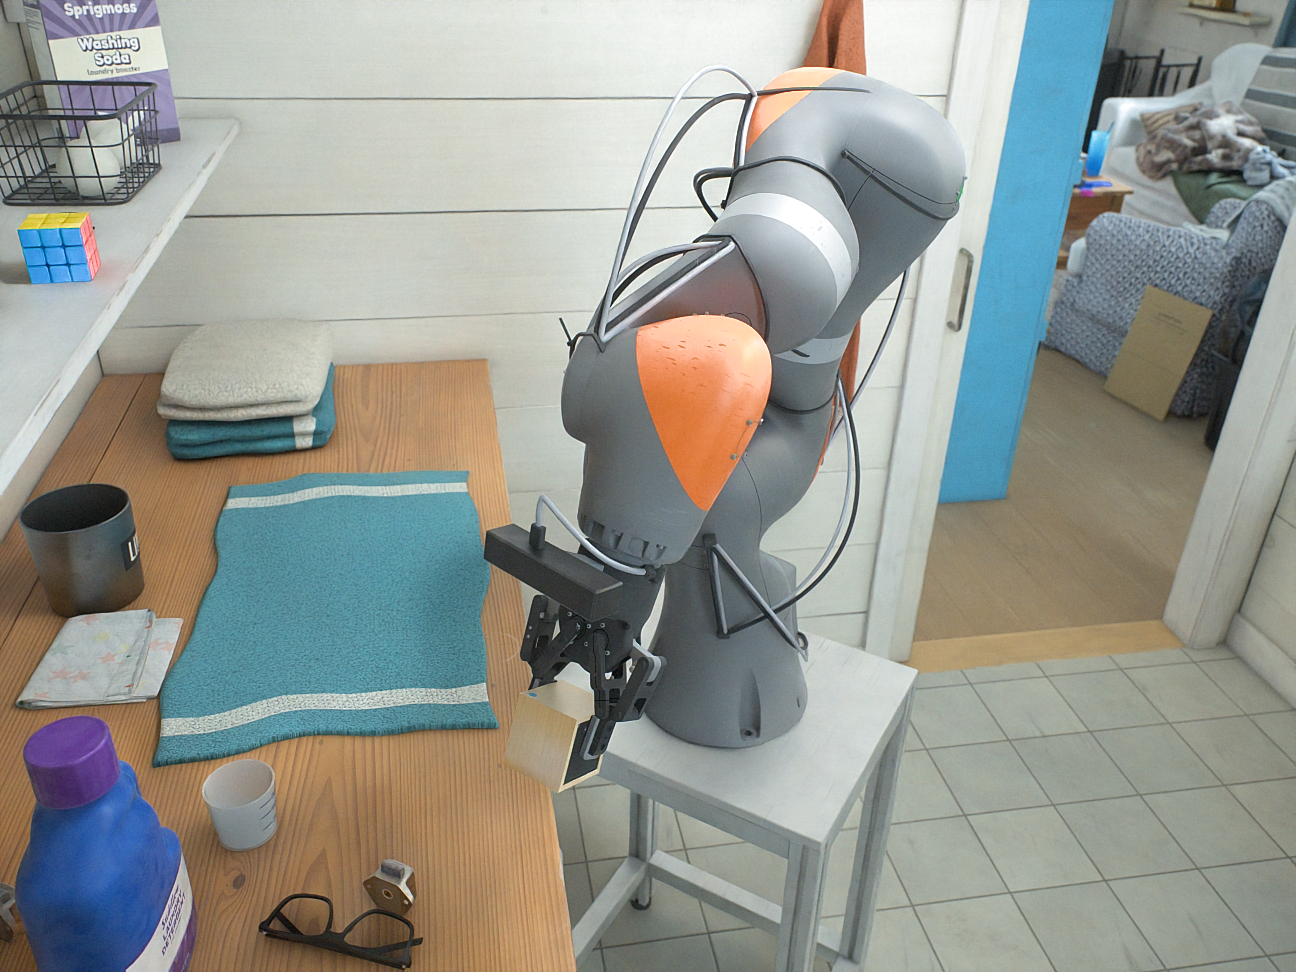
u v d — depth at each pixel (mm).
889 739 1544
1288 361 2489
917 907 2131
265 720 1218
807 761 1427
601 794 2366
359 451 1793
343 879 1038
